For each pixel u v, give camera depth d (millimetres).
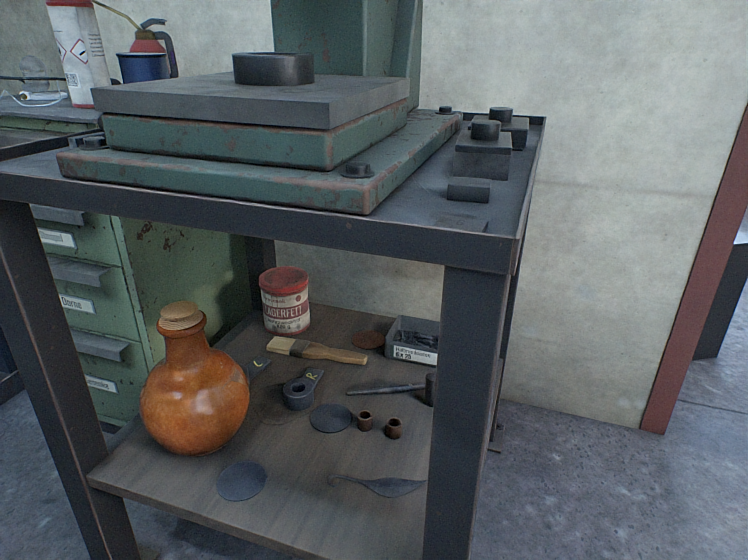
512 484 1032
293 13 657
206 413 696
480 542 915
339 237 401
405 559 611
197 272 1052
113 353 942
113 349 942
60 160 518
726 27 815
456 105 1002
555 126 959
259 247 1104
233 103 453
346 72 667
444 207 457
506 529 939
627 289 1047
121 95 489
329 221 398
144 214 460
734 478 1054
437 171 572
